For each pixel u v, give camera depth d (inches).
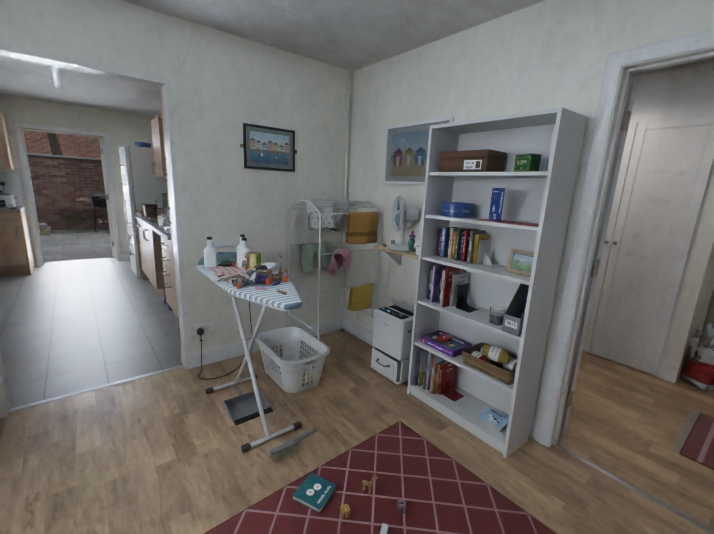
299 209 119.17
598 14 65.78
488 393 90.37
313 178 120.12
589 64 67.54
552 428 79.97
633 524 63.20
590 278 76.77
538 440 82.17
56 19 75.34
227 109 99.03
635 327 118.54
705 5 55.34
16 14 71.86
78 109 211.23
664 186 109.29
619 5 63.32
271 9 81.37
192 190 97.59
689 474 75.48
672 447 83.17
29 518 59.29
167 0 80.15
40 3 73.55
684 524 63.91
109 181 226.48
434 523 60.82
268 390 97.30
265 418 85.76
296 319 127.33
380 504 63.85
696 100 102.65
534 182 76.07
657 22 59.67
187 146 94.72
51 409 86.10
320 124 117.72
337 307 138.13
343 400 94.32
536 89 75.30
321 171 121.51
